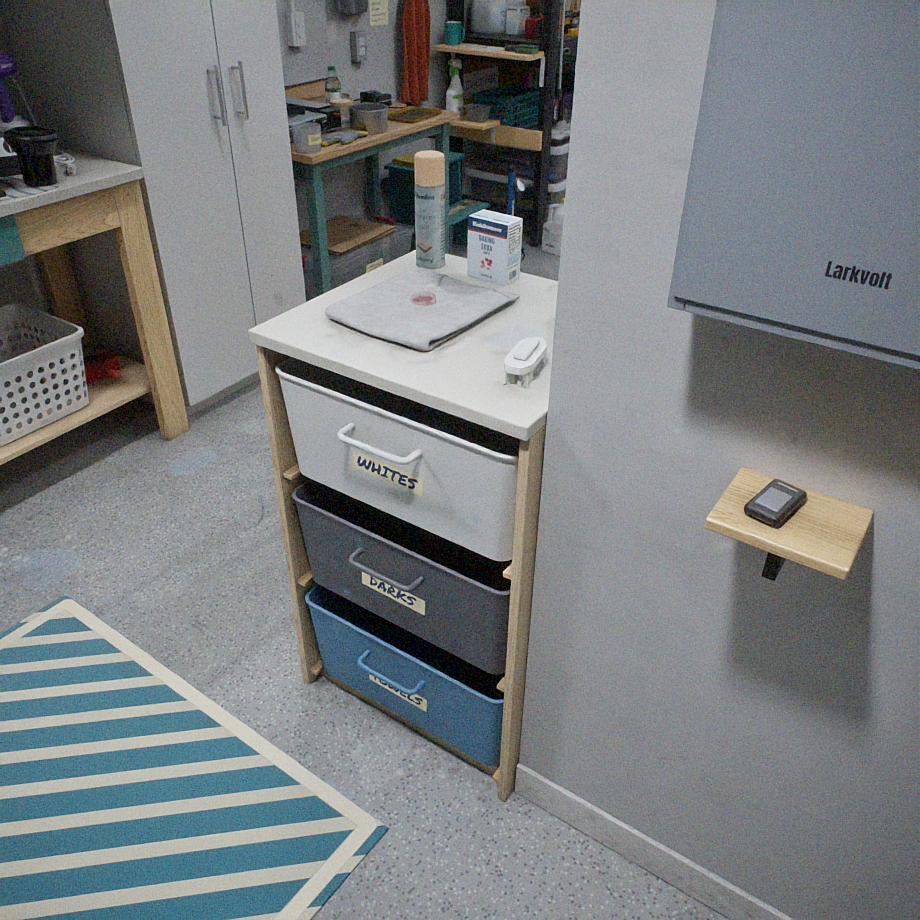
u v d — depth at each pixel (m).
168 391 2.683
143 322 2.515
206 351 2.777
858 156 0.726
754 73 0.743
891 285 0.760
